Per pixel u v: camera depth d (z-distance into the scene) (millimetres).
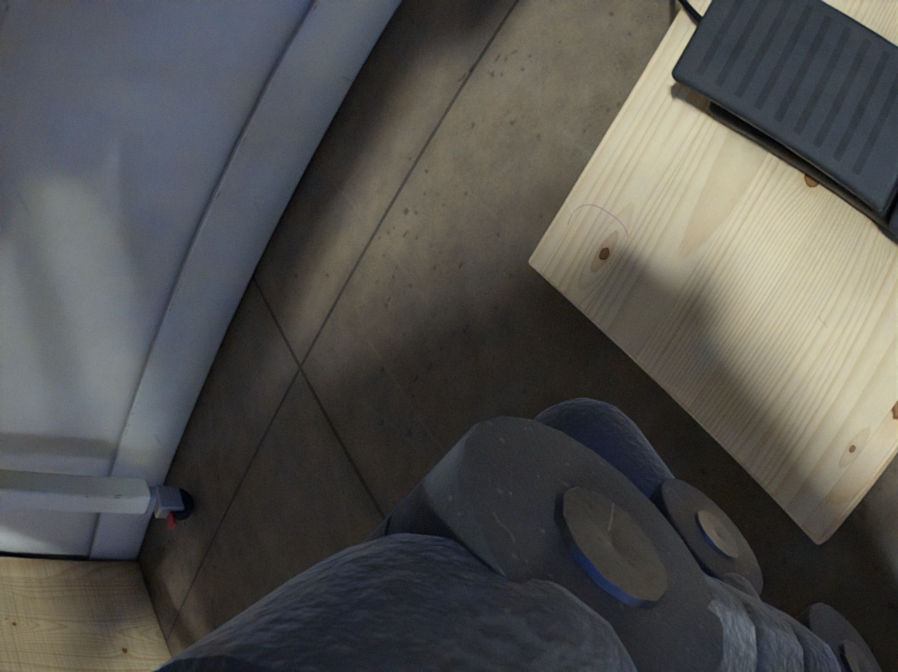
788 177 334
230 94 751
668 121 392
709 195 370
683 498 102
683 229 381
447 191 665
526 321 579
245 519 883
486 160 632
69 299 809
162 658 1045
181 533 1037
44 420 903
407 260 696
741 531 425
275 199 866
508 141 614
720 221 364
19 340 800
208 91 734
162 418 1007
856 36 261
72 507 871
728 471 438
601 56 546
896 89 254
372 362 719
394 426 684
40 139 651
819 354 316
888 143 261
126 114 696
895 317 286
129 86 675
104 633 1013
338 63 780
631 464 105
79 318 836
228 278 909
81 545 1110
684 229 381
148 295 874
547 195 576
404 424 674
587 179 433
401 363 686
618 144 418
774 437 330
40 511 1006
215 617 936
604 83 542
